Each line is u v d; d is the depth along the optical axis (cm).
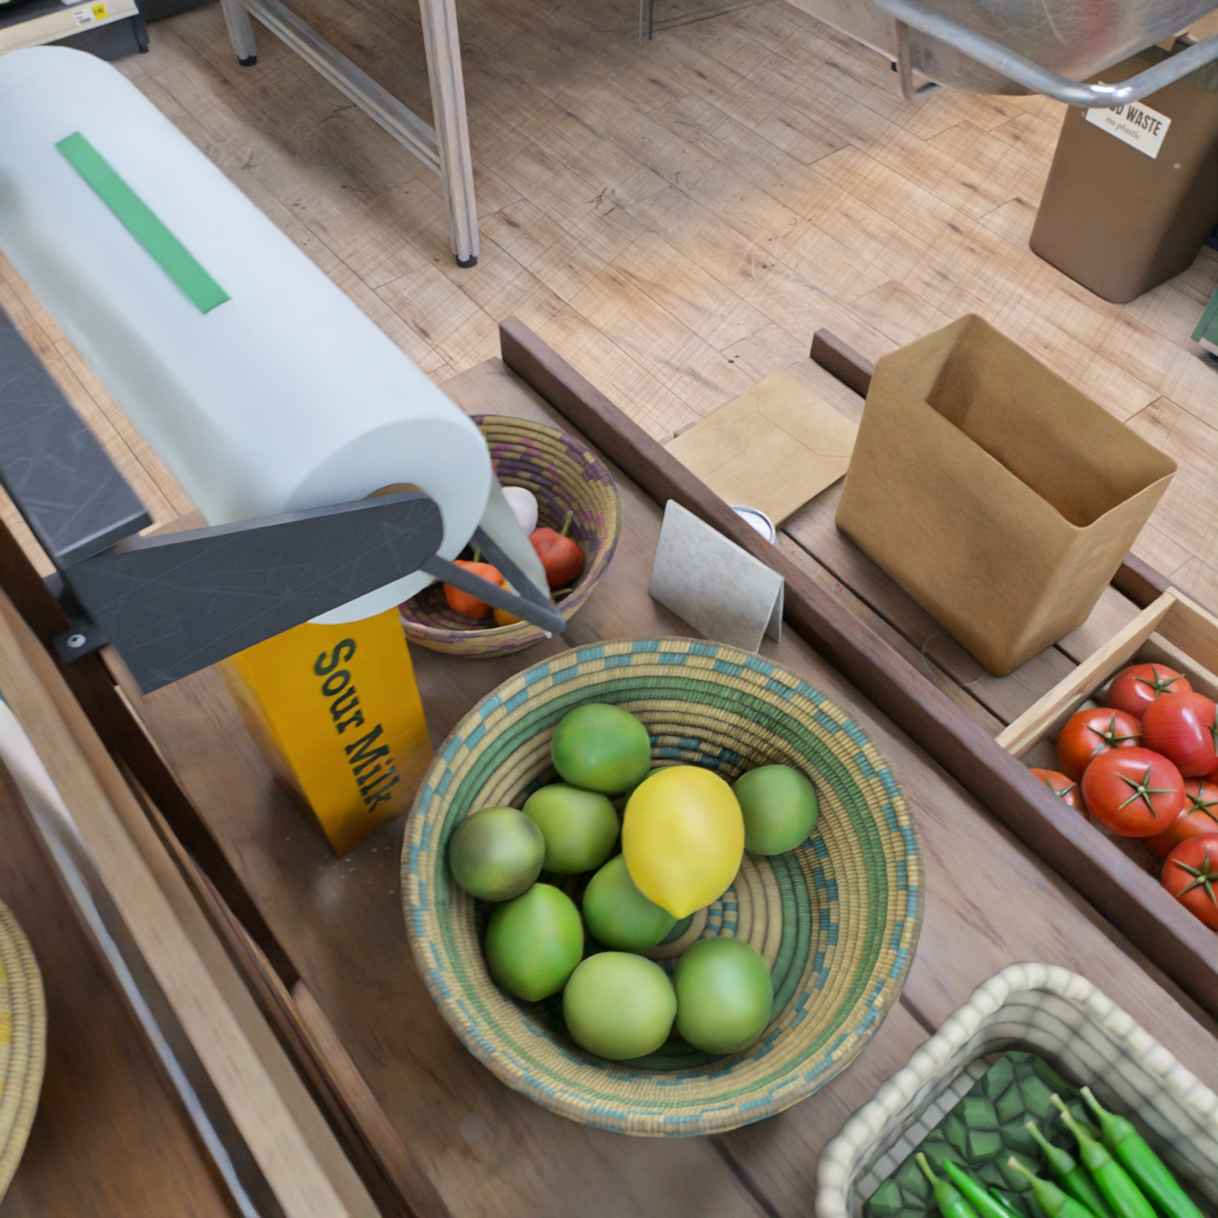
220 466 33.0
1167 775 74.7
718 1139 52.4
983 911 58.7
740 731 60.7
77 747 47.5
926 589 93.4
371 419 31.9
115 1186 49.1
